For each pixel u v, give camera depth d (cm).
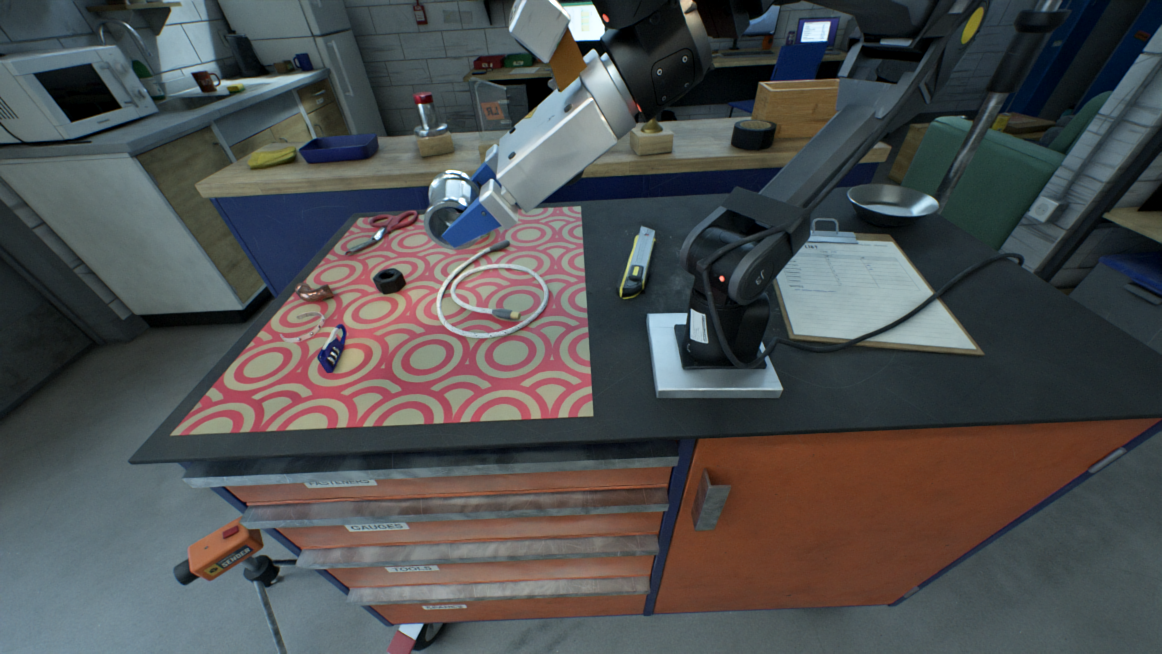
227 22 279.8
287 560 102.7
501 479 52.7
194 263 193.4
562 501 54.0
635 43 24.0
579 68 25.4
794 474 53.6
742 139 111.6
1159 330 152.9
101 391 184.2
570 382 50.3
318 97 282.6
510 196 27.8
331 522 54.5
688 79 25.4
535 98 399.9
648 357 53.2
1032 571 114.1
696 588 82.3
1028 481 56.2
